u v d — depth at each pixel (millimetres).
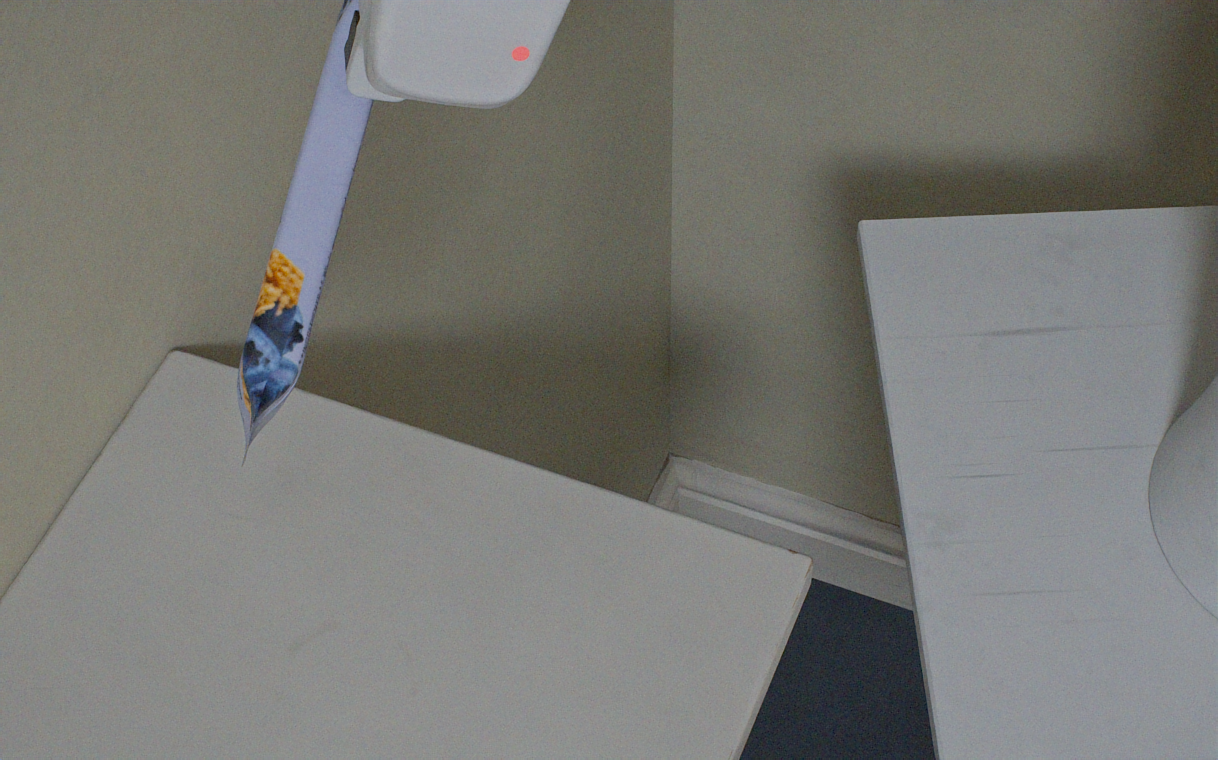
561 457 1393
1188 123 1230
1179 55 1194
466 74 471
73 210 693
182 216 769
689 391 1639
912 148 1336
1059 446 849
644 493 1675
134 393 775
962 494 835
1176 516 807
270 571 729
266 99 806
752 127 1379
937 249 914
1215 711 775
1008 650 792
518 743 687
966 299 897
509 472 753
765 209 1437
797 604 722
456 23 460
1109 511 829
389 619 716
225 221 804
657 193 1424
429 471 754
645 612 716
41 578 729
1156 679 783
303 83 834
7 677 705
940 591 808
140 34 700
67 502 749
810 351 1540
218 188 790
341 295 939
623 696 697
